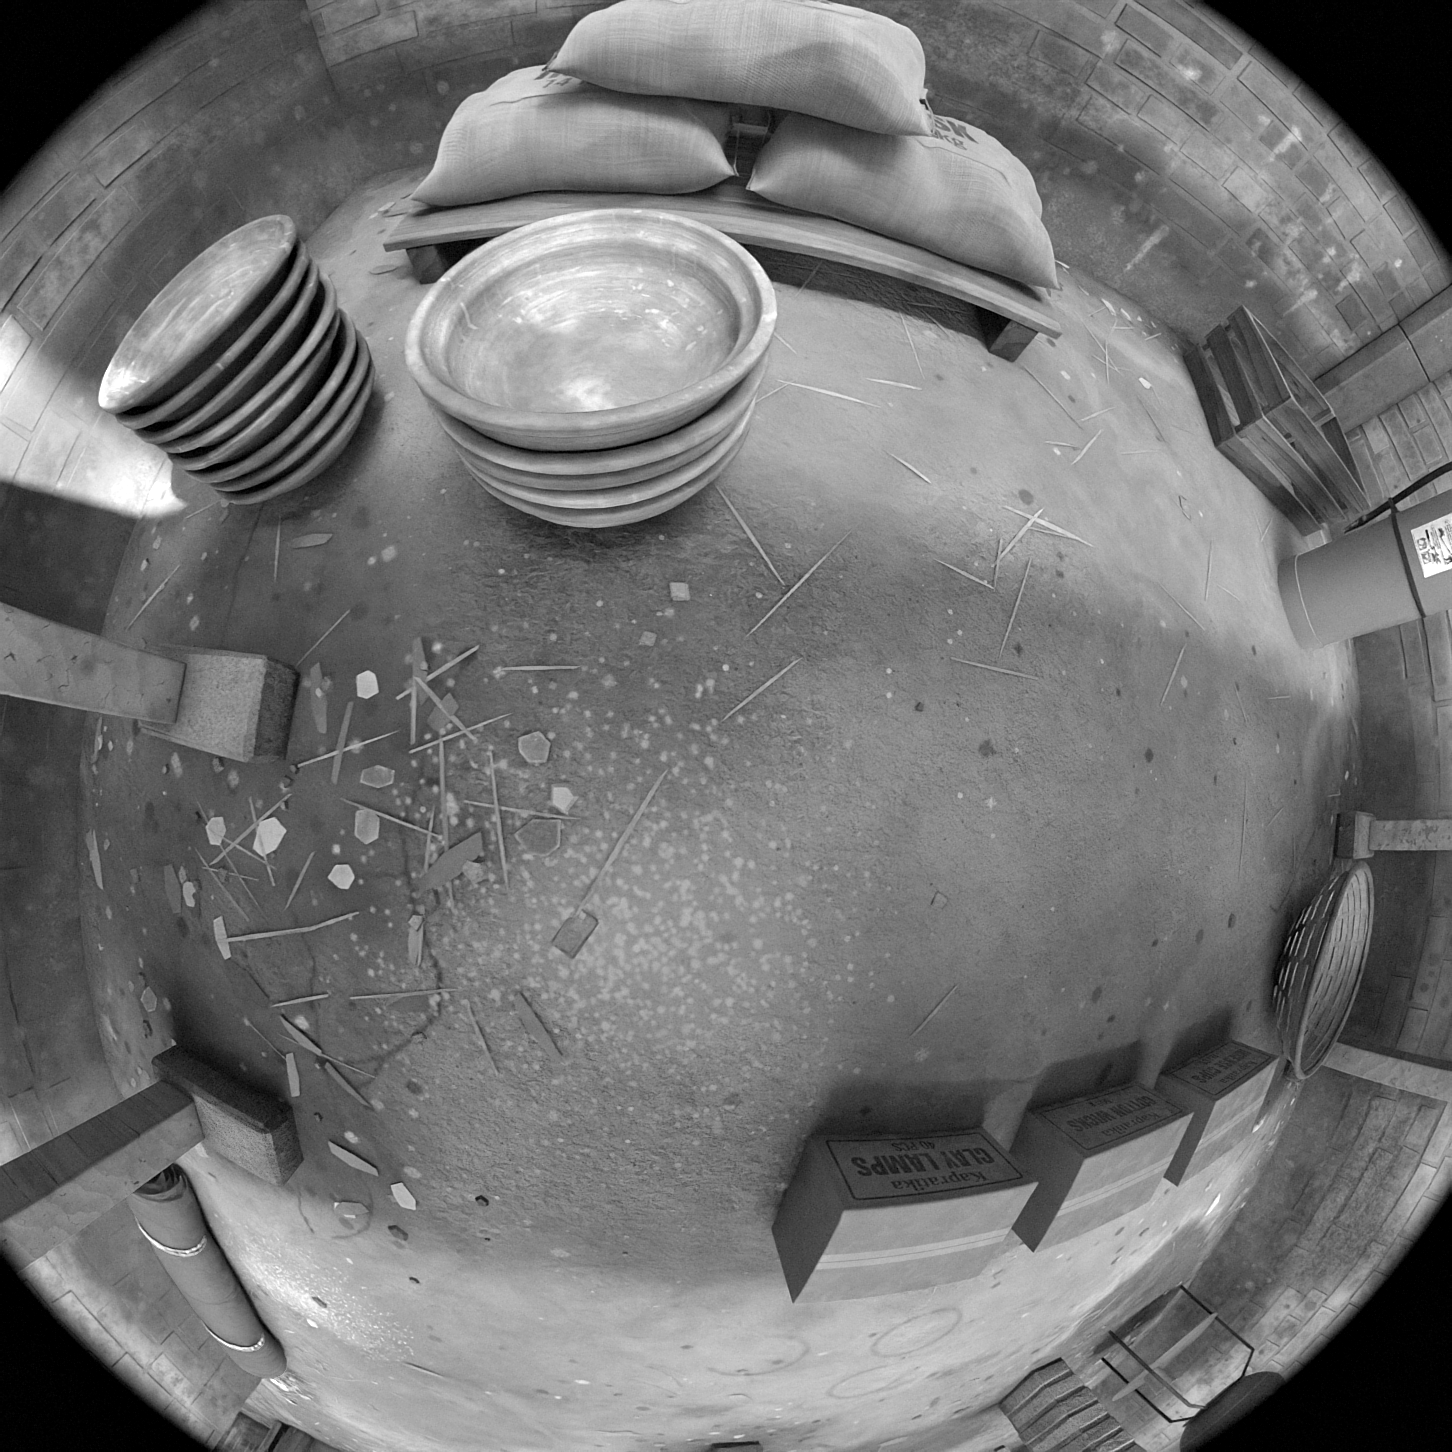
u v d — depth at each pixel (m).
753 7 0.165
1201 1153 0.343
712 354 0.371
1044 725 0.519
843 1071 0.459
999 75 0.286
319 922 0.434
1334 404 0.484
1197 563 0.582
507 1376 0.339
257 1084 0.393
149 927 0.400
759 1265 0.417
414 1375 0.309
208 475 0.331
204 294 0.243
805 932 0.473
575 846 0.467
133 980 0.383
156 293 0.290
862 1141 0.434
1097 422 0.593
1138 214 0.448
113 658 0.275
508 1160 0.418
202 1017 0.395
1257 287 0.412
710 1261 0.415
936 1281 0.308
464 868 0.451
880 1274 0.309
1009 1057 0.472
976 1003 0.477
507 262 0.320
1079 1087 0.473
